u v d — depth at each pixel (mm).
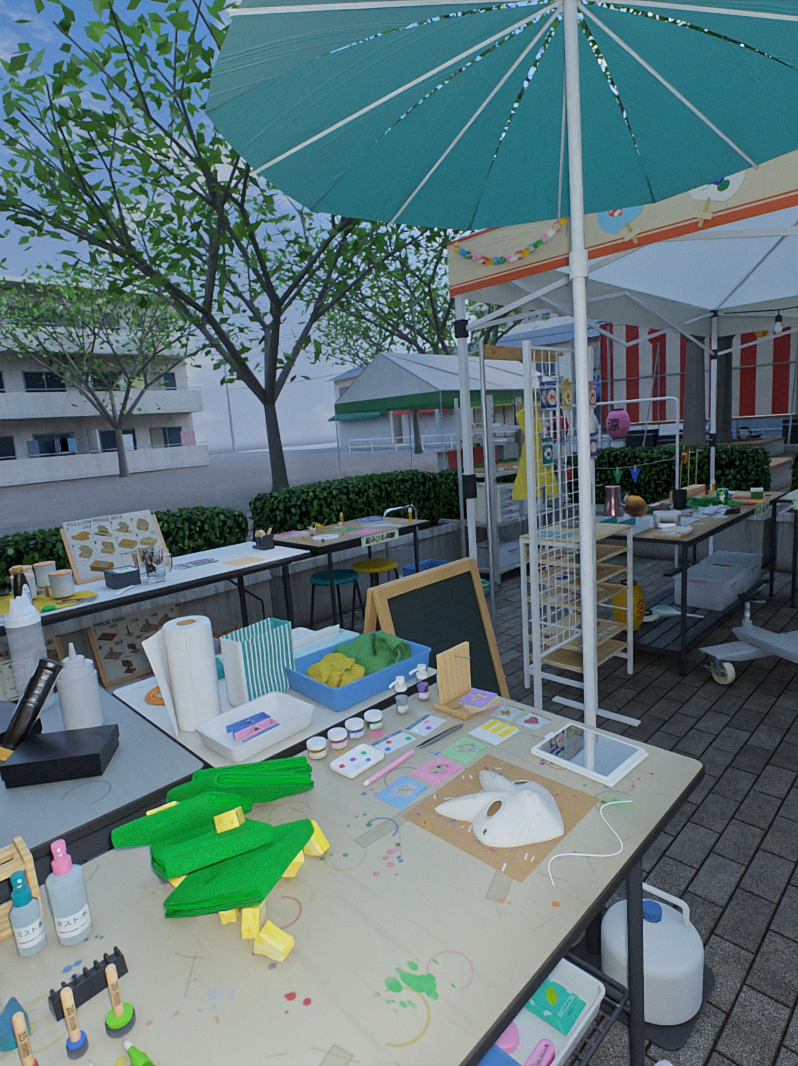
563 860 822
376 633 1629
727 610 3464
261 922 742
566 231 1967
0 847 870
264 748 1170
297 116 1194
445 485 5368
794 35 1118
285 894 797
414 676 1452
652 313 3663
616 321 3340
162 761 1081
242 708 1283
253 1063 580
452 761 1086
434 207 1691
